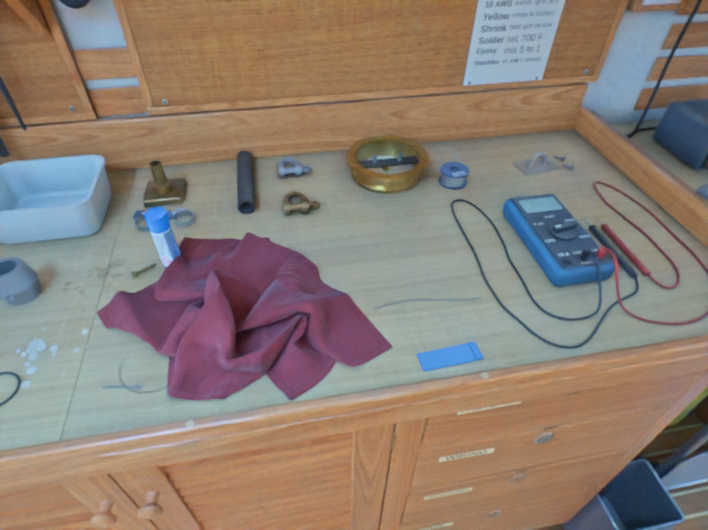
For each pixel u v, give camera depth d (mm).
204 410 470
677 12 797
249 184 724
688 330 548
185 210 699
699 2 694
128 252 643
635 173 766
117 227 683
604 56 814
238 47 694
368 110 802
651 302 580
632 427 758
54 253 641
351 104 788
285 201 698
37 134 726
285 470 643
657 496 1075
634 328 550
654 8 764
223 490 650
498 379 475
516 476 818
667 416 753
